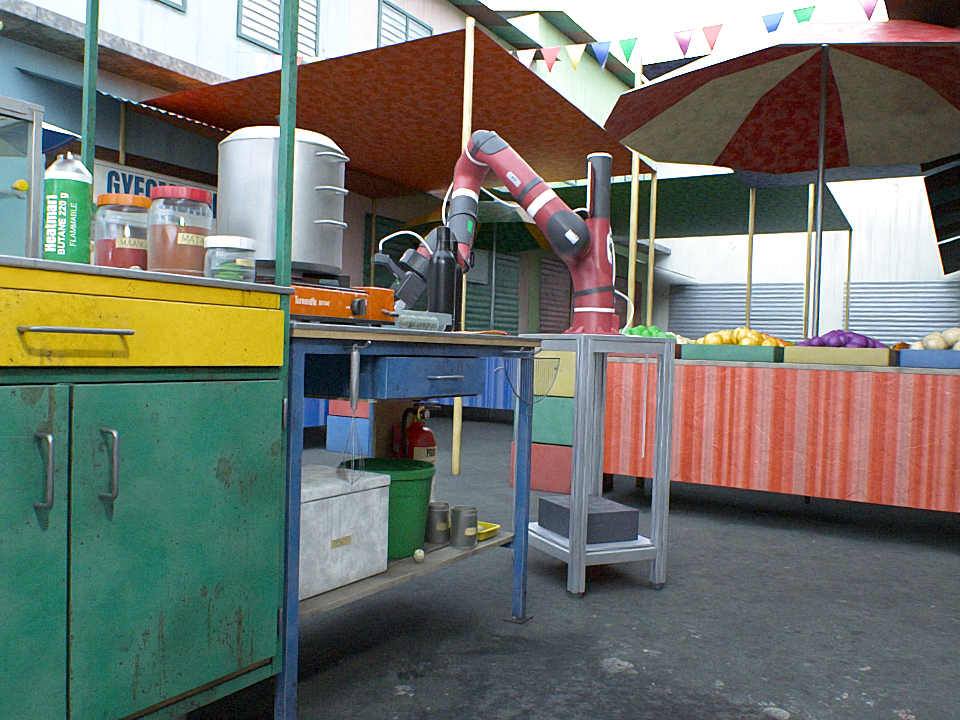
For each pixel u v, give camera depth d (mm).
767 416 3484
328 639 2047
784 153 5104
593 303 2620
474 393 1969
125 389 1110
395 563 1925
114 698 1112
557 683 1819
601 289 2621
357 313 1607
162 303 1156
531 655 1984
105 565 1094
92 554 1076
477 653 1986
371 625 2162
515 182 2487
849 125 4812
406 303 2263
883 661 2000
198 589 1231
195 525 1222
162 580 1174
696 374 3649
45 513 1018
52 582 1029
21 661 997
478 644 2048
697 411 3647
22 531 993
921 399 3167
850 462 3307
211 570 1252
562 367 4309
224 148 1528
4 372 980
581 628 2191
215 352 1242
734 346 3581
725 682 1850
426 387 1793
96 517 1079
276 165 1490
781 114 4819
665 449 2574
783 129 4925
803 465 3406
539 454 4340
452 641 2063
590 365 2436
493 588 2536
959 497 3098
